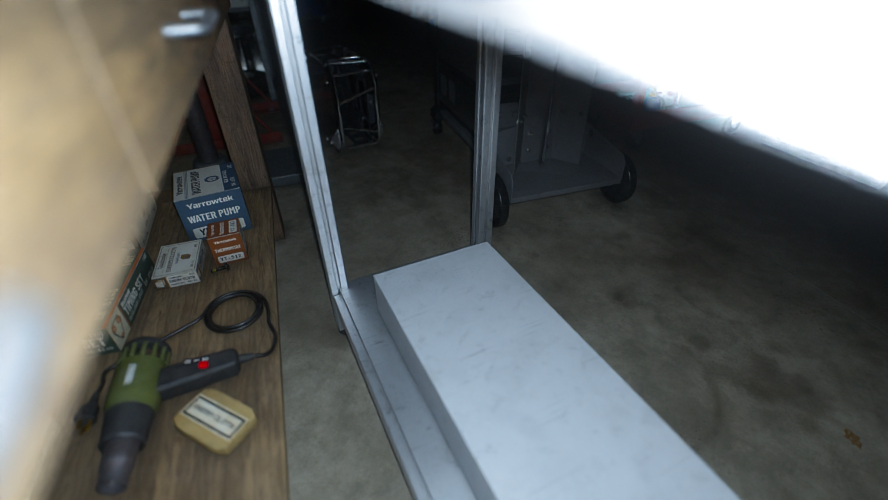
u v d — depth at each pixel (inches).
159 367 28.31
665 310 45.98
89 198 7.95
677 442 23.81
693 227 58.63
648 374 39.41
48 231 6.53
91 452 25.78
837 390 37.64
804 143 73.80
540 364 28.28
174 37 16.86
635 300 47.29
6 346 3.33
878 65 2.58
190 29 15.67
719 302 46.83
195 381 28.28
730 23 3.27
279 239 57.49
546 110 60.47
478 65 35.75
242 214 44.17
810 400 36.90
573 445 23.79
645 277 50.37
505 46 59.25
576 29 4.70
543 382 27.15
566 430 24.51
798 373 39.18
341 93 87.39
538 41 5.31
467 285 34.66
